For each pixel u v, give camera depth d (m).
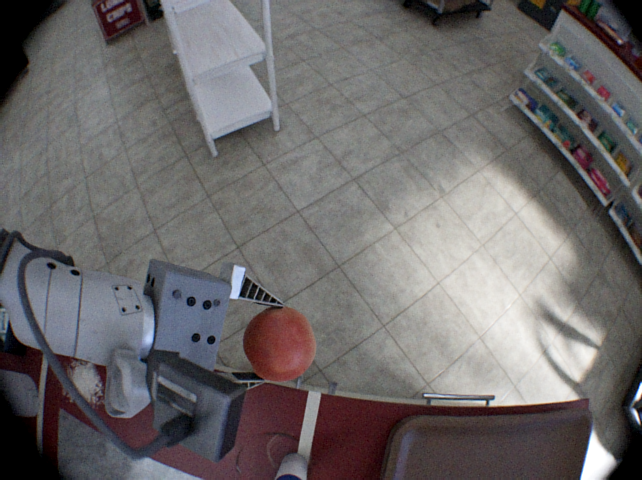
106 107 1.799
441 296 1.402
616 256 1.539
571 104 1.444
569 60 1.265
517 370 1.268
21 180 1.540
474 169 1.696
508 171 1.714
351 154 1.679
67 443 0.352
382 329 1.335
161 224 1.469
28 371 0.394
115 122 1.737
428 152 1.718
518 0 2.907
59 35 2.430
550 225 1.588
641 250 1.387
